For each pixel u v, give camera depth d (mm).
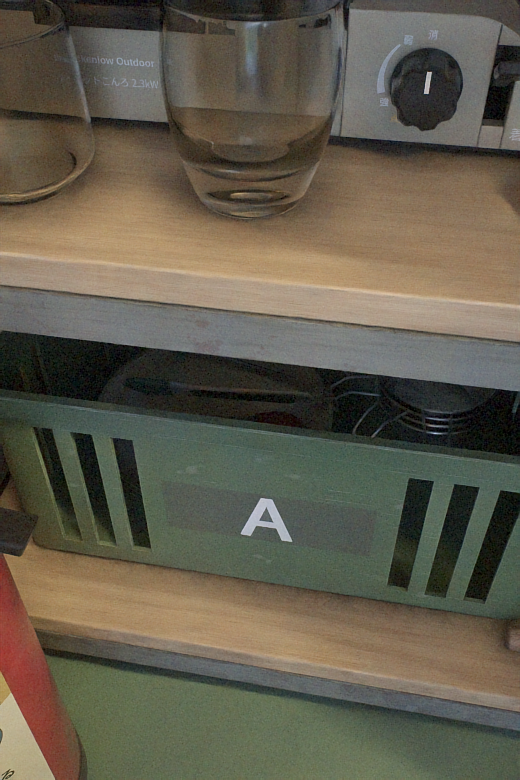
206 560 663
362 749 692
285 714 715
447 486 541
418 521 715
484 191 432
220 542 640
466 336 371
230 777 674
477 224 406
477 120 445
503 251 387
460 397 789
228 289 377
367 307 369
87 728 706
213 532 632
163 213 415
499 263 379
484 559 684
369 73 437
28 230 403
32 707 525
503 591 615
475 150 459
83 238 397
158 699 726
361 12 416
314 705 721
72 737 629
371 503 569
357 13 417
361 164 456
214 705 721
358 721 710
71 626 657
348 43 428
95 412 546
